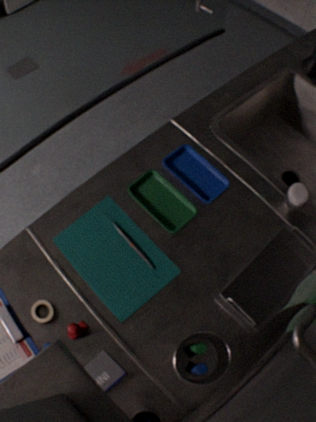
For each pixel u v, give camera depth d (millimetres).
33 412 202
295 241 839
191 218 860
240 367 713
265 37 2552
